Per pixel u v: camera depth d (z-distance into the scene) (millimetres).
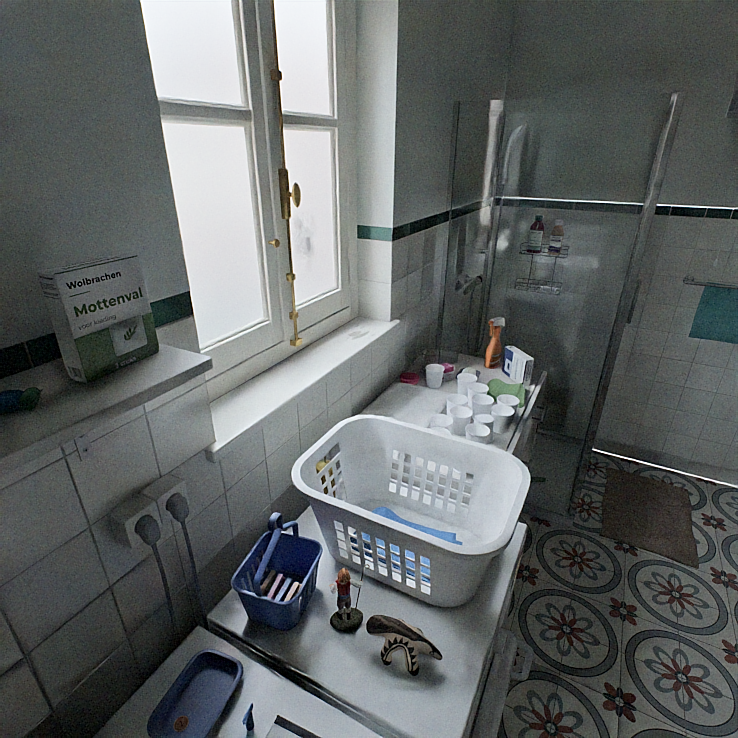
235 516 1164
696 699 1631
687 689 1661
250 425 1099
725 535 2324
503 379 1927
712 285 2285
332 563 1105
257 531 1265
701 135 2147
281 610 905
